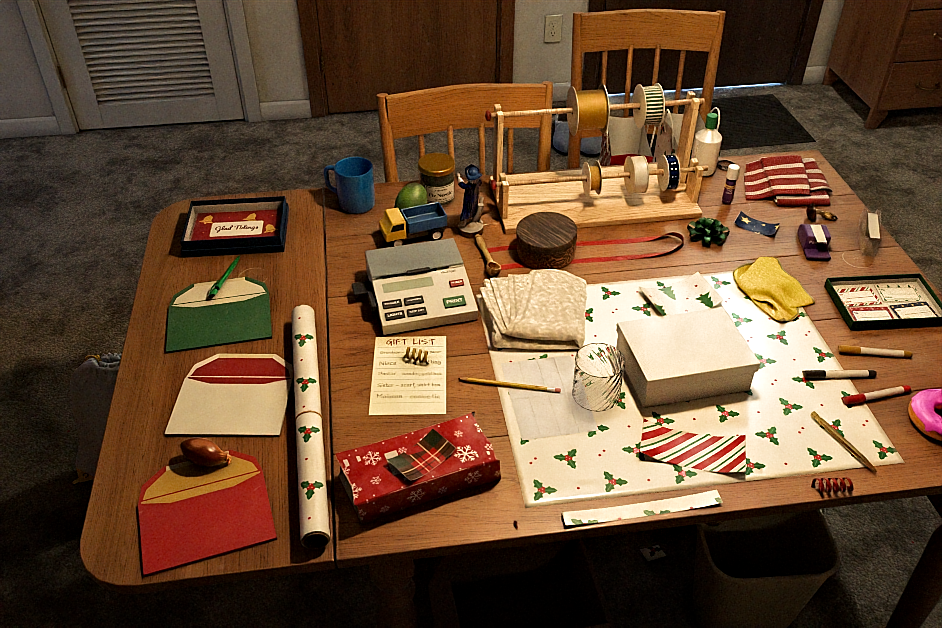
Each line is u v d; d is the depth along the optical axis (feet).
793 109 12.579
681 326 4.985
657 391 4.744
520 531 4.210
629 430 4.693
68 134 11.995
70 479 7.561
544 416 4.765
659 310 5.363
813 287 5.607
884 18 11.514
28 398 8.278
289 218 6.172
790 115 12.434
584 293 5.486
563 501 4.341
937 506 5.820
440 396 4.875
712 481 4.437
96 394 6.823
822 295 5.547
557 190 6.363
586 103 5.888
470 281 5.645
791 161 6.556
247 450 4.586
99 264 9.821
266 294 5.518
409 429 4.696
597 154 11.567
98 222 10.439
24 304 9.306
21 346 8.817
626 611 6.632
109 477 4.455
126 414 4.779
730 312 5.420
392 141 6.519
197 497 4.340
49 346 8.819
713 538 6.416
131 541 4.168
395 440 4.422
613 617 6.593
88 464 7.355
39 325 9.056
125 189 10.973
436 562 6.947
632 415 4.774
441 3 11.618
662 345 4.866
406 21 11.706
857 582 6.822
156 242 5.962
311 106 12.245
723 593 5.925
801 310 5.436
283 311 5.420
